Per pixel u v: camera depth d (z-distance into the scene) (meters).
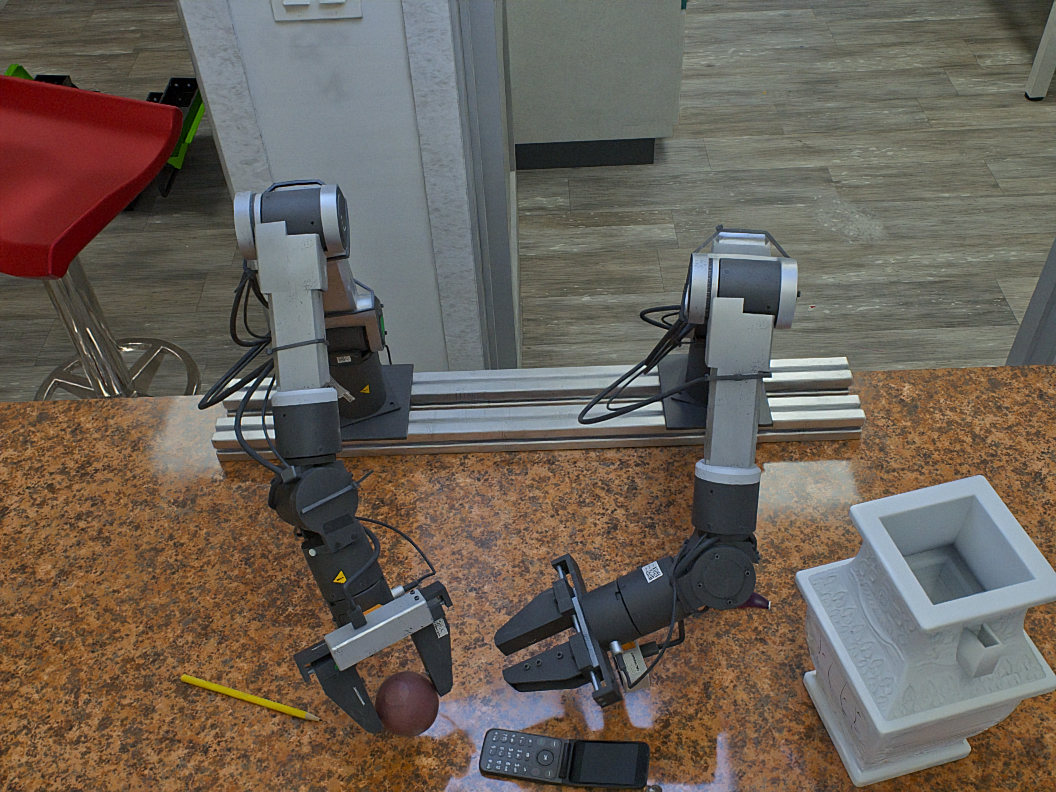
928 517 0.887
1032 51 3.502
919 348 2.534
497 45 1.574
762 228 2.888
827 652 0.967
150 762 1.045
